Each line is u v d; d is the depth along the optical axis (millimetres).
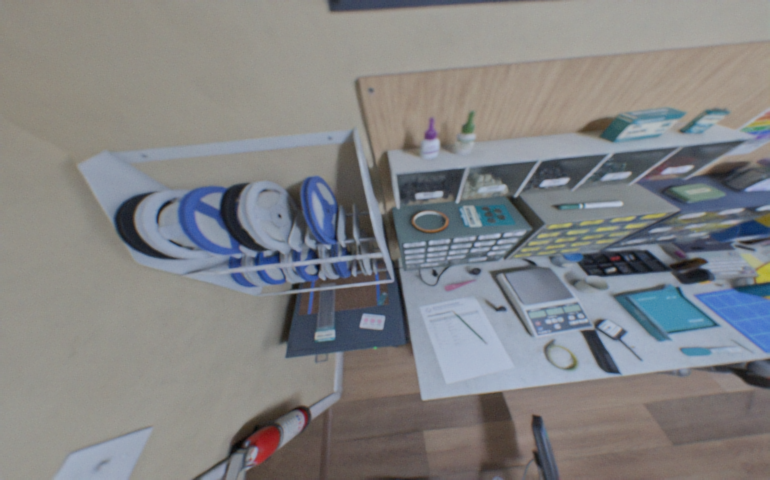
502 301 761
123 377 359
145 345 396
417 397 1210
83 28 222
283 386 763
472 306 754
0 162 281
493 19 250
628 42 285
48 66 246
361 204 548
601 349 618
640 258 830
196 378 475
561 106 348
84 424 310
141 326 396
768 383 703
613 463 998
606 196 510
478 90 312
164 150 351
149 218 328
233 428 541
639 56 293
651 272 783
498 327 701
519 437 1075
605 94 338
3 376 256
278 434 563
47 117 293
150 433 380
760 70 329
